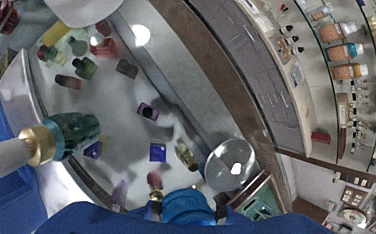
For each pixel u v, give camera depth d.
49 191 0.081
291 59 0.698
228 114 0.167
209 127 0.160
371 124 0.316
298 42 0.637
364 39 0.185
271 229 0.059
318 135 0.752
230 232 0.064
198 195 0.132
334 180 0.715
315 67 0.630
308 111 0.780
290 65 0.692
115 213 0.072
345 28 0.211
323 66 0.566
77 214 0.053
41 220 0.058
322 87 0.656
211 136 0.161
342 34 0.244
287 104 0.839
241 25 0.735
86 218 0.054
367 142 0.367
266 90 0.958
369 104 0.309
